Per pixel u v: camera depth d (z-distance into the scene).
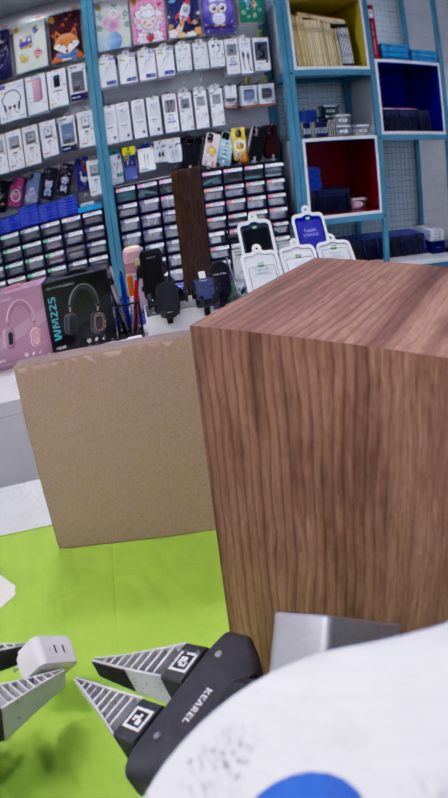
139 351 0.660
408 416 0.294
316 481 0.351
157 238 2.766
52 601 0.660
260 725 0.106
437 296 0.363
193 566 0.693
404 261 2.984
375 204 2.890
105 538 0.752
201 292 1.284
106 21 2.403
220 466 0.402
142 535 0.752
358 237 3.118
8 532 0.806
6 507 0.871
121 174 2.684
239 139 2.754
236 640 0.362
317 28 2.465
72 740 0.473
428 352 0.277
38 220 2.600
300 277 0.451
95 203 2.686
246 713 0.111
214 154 2.756
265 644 0.446
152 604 0.640
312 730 0.098
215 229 2.796
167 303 1.269
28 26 2.331
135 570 0.699
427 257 3.030
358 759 0.087
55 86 2.442
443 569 0.311
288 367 0.334
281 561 0.397
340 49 2.529
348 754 0.089
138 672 0.382
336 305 0.369
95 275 1.293
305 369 0.327
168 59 2.520
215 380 0.376
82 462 0.709
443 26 2.935
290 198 3.046
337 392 0.319
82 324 1.328
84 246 2.912
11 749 0.461
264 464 0.374
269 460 0.370
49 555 0.745
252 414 0.366
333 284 0.419
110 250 2.656
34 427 0.689
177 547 0.731
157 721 0.315
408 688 0.094
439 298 0.358
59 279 1.282
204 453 0.711
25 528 0.812
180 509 0.739
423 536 0.313
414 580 0.328
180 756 0.110
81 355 0.658
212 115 2.676
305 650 0.245
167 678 0.360
